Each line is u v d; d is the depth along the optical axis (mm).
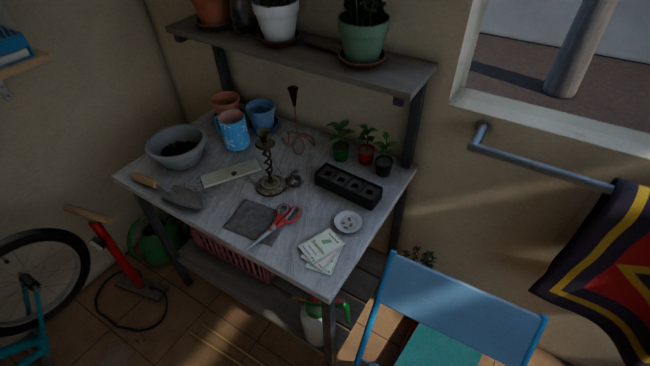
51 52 1306
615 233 868
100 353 1538
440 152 1182
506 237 1251
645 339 949
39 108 1336
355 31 892
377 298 1012
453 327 932
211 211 1122
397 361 1425
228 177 1221
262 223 1079
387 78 936
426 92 1077
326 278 943
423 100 1080
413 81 922
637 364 959
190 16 1294
